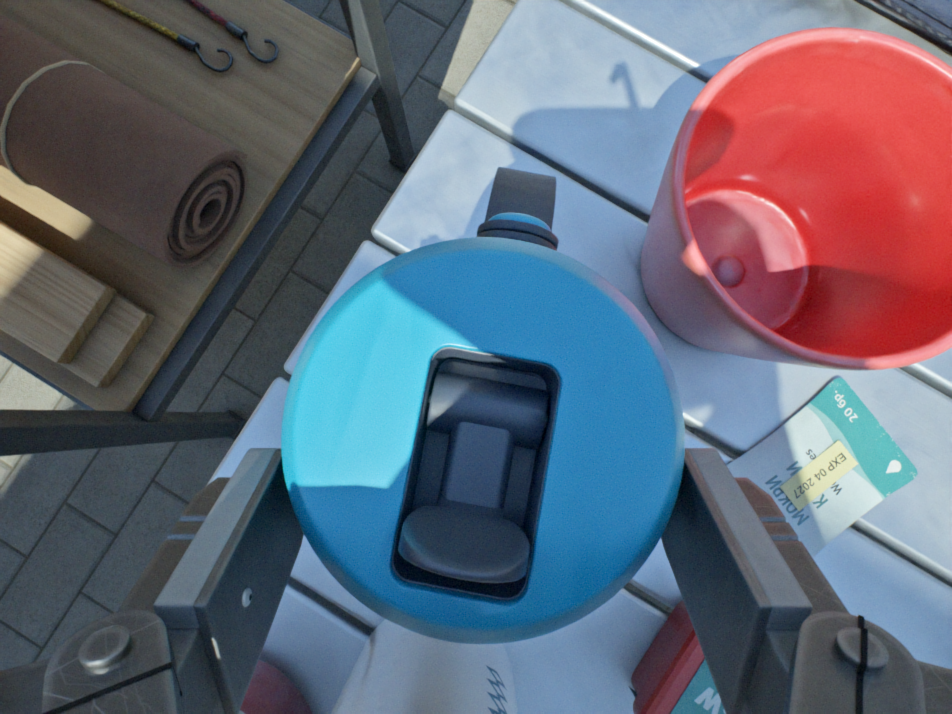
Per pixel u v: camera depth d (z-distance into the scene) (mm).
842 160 232
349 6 615
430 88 1025
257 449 105
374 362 93
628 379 93
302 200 729
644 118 285
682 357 273
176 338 683
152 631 70
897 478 264
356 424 91
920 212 212
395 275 94
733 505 91
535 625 88
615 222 279
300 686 257
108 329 655
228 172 623
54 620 930
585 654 259
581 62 288
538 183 157
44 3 719
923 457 268
